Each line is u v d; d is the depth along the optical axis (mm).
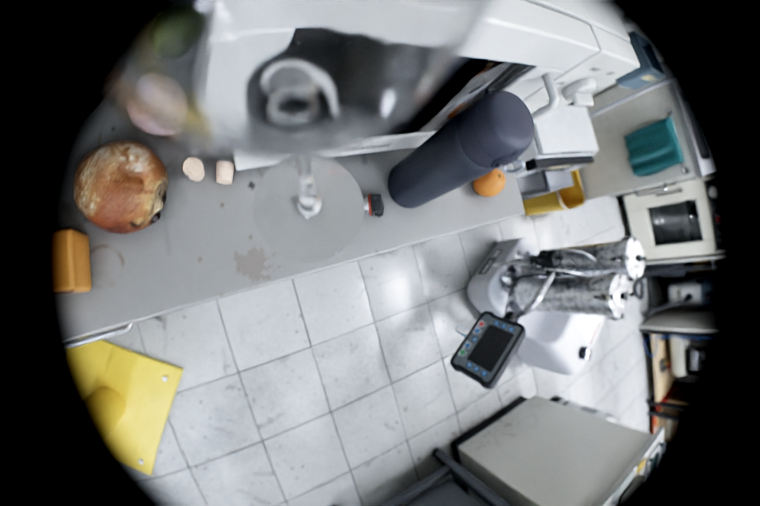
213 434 1052
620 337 2190
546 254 1107
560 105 403
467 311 1579
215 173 344
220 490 1034
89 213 252
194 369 1050
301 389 1205
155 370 984
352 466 1260
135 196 267
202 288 329
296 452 1171
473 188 504
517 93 330
